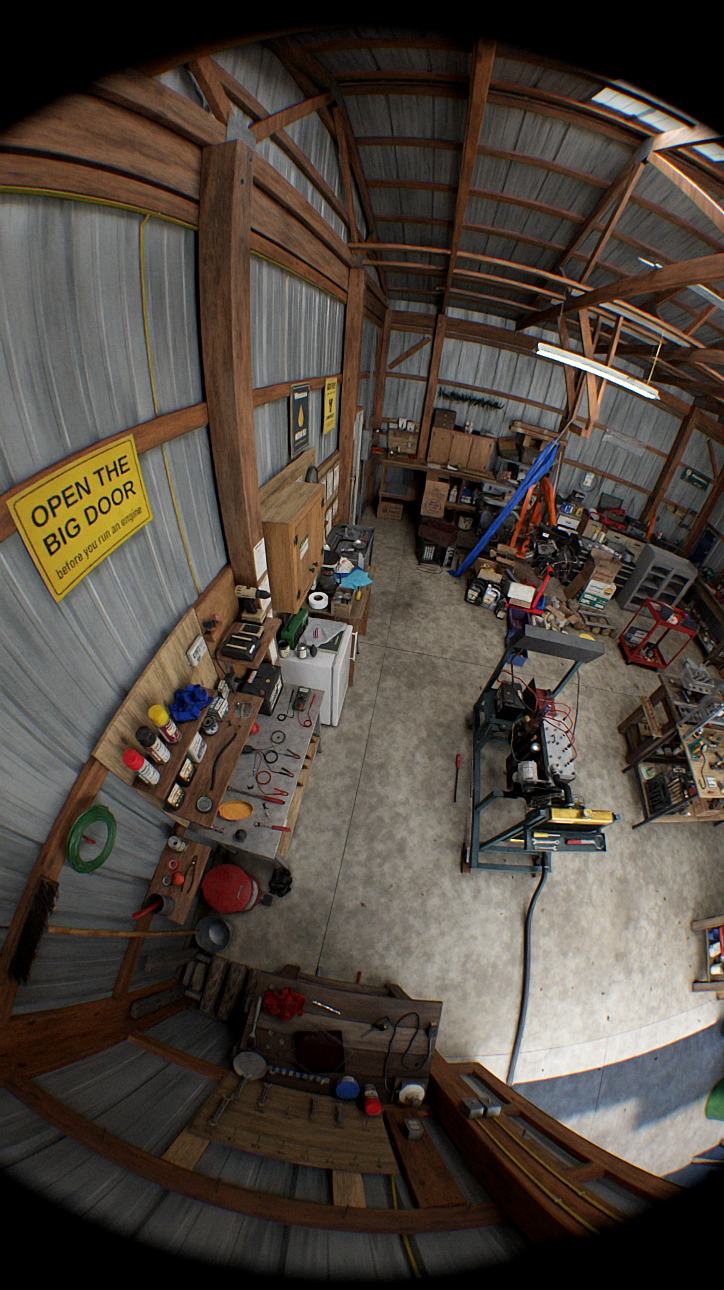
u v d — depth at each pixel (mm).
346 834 2375
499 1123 398
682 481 4219
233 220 515
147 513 950
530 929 1833
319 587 2837
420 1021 981
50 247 228
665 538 4911
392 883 2137
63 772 786
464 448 4872
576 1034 1216
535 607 4302
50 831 710
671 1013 1096
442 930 1899
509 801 2595
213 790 1390
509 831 1784
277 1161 282
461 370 4188
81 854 841
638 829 2341
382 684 3375
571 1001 1418
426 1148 373
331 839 2341
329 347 2189
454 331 3718
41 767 698
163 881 1274
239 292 752
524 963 1677
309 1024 958
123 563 946
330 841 2330
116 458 742
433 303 3495
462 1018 1440
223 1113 441
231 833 1569
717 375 1633
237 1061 776
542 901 2004
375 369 4235
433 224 1721
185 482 1152
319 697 2202
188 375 930
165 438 913
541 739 2056
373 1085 749
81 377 546
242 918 1875
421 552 4810
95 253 339
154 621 1206
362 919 1949
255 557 1597
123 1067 513
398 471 5731
